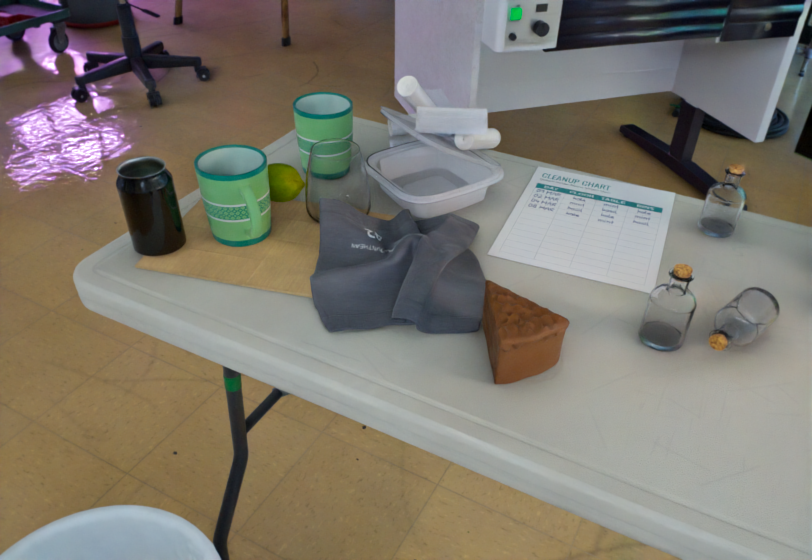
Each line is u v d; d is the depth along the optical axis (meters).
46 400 1.671
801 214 2.468
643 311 0.826
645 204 1.026
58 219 2.320
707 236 0.962
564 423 0.681
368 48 3.778
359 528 1.413
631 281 0.871
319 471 1.523
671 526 0.596
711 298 0.849
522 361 0.706
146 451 1.557
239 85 3.305
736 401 0.711
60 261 2.129
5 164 2.622
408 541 1.392
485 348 0.766
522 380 0.727
